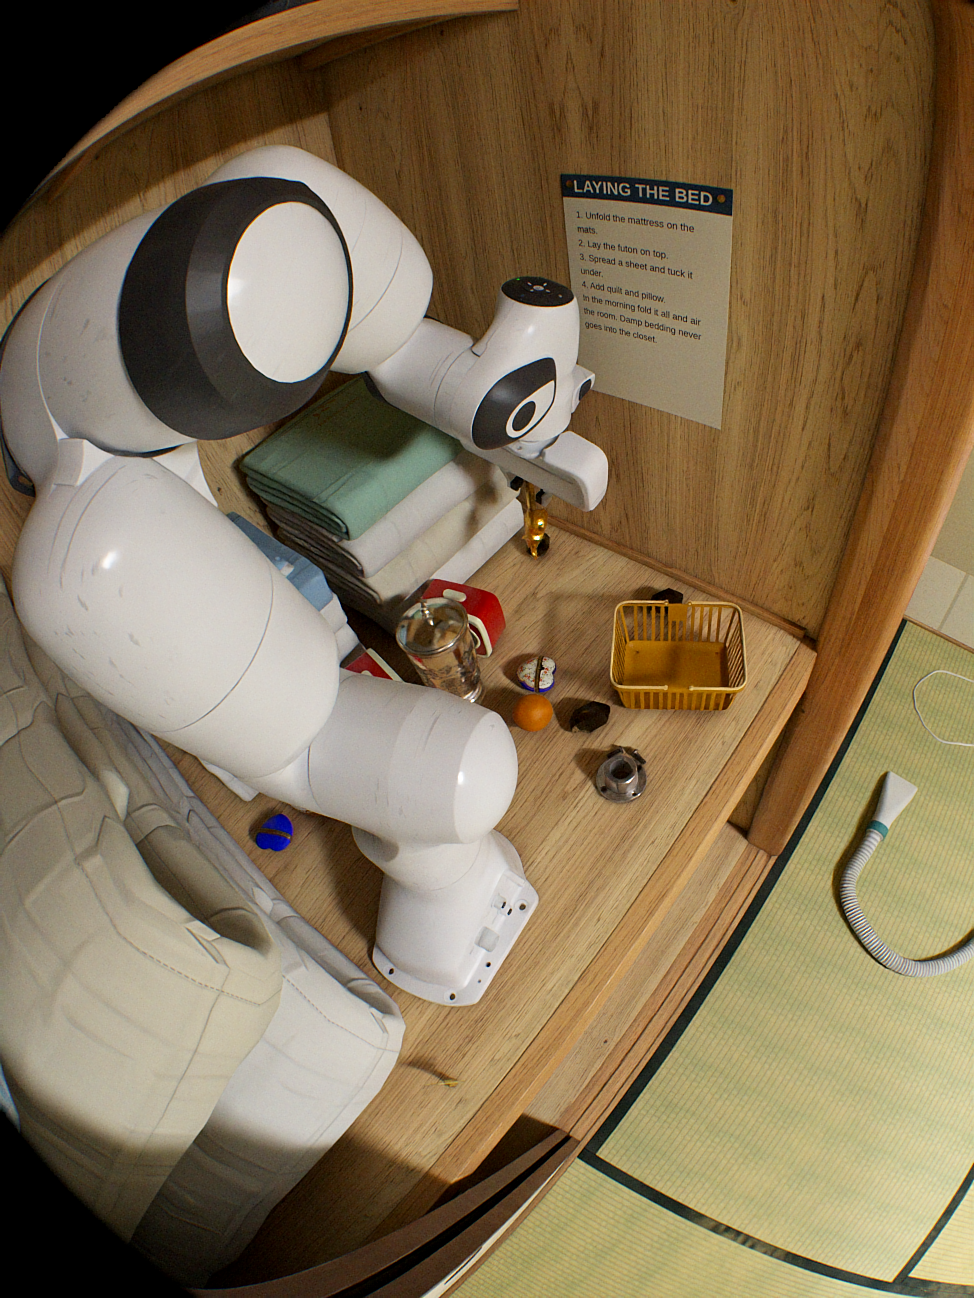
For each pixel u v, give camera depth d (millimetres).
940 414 517
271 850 736
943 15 196
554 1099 1173
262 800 779
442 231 699
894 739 1658
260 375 167
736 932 1388
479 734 397
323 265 168
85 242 415
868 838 1456
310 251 160
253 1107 383
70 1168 159
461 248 709
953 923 1348
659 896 694
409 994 633
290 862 727
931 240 397
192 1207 308
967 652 1816
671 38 362
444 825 387
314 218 160
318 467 741
